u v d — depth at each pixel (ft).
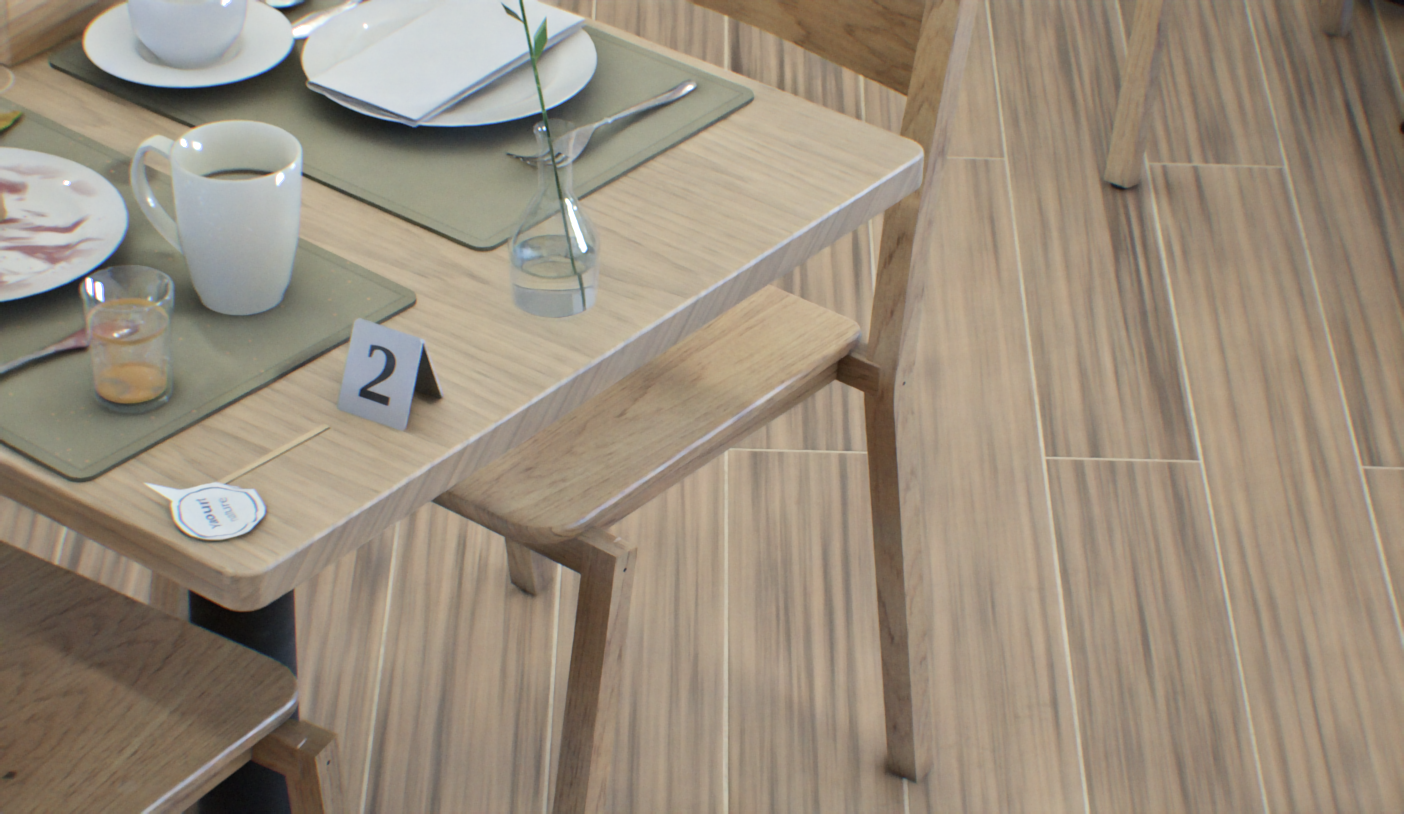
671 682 11.572
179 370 8.265
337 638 11.709
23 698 8.897
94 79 9.345
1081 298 13.499
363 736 11.310
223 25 9.270
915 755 11.125
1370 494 12.524
